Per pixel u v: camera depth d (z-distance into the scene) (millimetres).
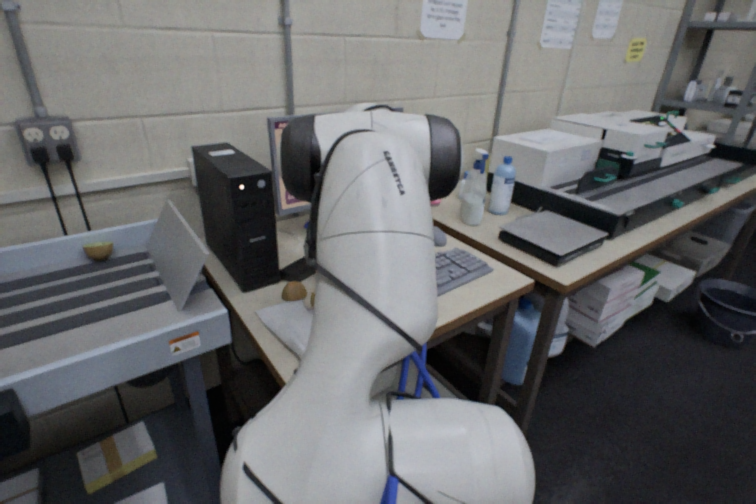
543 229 1281
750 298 2103
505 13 1661
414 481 303
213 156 994
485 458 315
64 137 946
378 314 324
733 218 2292
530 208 1571
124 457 1041
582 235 1253
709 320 2056
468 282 1080
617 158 1590
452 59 1591
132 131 1061
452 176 464
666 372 1866
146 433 1105
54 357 647
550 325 1182
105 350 658
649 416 1641
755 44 3428
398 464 307
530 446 1499
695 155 1900
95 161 1039
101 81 985
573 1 1876
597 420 1614
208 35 1079
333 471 299
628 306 1717
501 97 1812
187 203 1211
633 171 1578
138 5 971
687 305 2355
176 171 1145
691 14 2464
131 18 973
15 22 849
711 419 1640
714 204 1694
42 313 740
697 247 2408
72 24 916
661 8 2344
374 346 320
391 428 325
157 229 958
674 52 2572
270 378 1447
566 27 1916
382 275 332
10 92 900
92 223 1087
